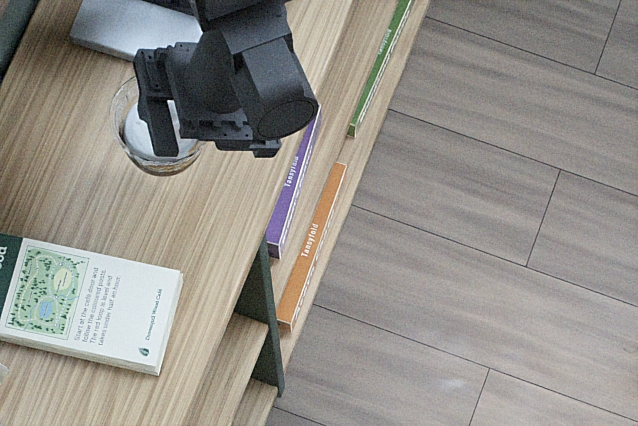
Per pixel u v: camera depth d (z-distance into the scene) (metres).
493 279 2.198
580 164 2.242
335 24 1.417
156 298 1.328
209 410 1.737
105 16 1.397
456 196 2.229
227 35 1.051
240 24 1.054
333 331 2.177
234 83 1.080
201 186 1.377
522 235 2.215
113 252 1.361
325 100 1.831
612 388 2.160
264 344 1.869
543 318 2.184
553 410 2.151
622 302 2.191
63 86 1.400
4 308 1.325
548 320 2.184
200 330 1.344
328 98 1.832
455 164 2.241
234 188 1.377
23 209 1.371
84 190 1.375
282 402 2.151
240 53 1.050
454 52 2.285
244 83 1.067
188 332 1.343
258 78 1.041
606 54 2.286
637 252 2.210
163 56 1.168
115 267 1.334
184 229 1.367
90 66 1.405
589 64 2.281
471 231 2.216
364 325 2.180
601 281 2.198
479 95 2.268
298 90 1.047
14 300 1.326
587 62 2.282
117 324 1.322
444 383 2.160
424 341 2.175
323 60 1.408
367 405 2.151
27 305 1.325
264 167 1.382
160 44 1.391
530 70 2.278
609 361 2.169
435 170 2.238
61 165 1.381
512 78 2.275
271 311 1.733
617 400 2.155
